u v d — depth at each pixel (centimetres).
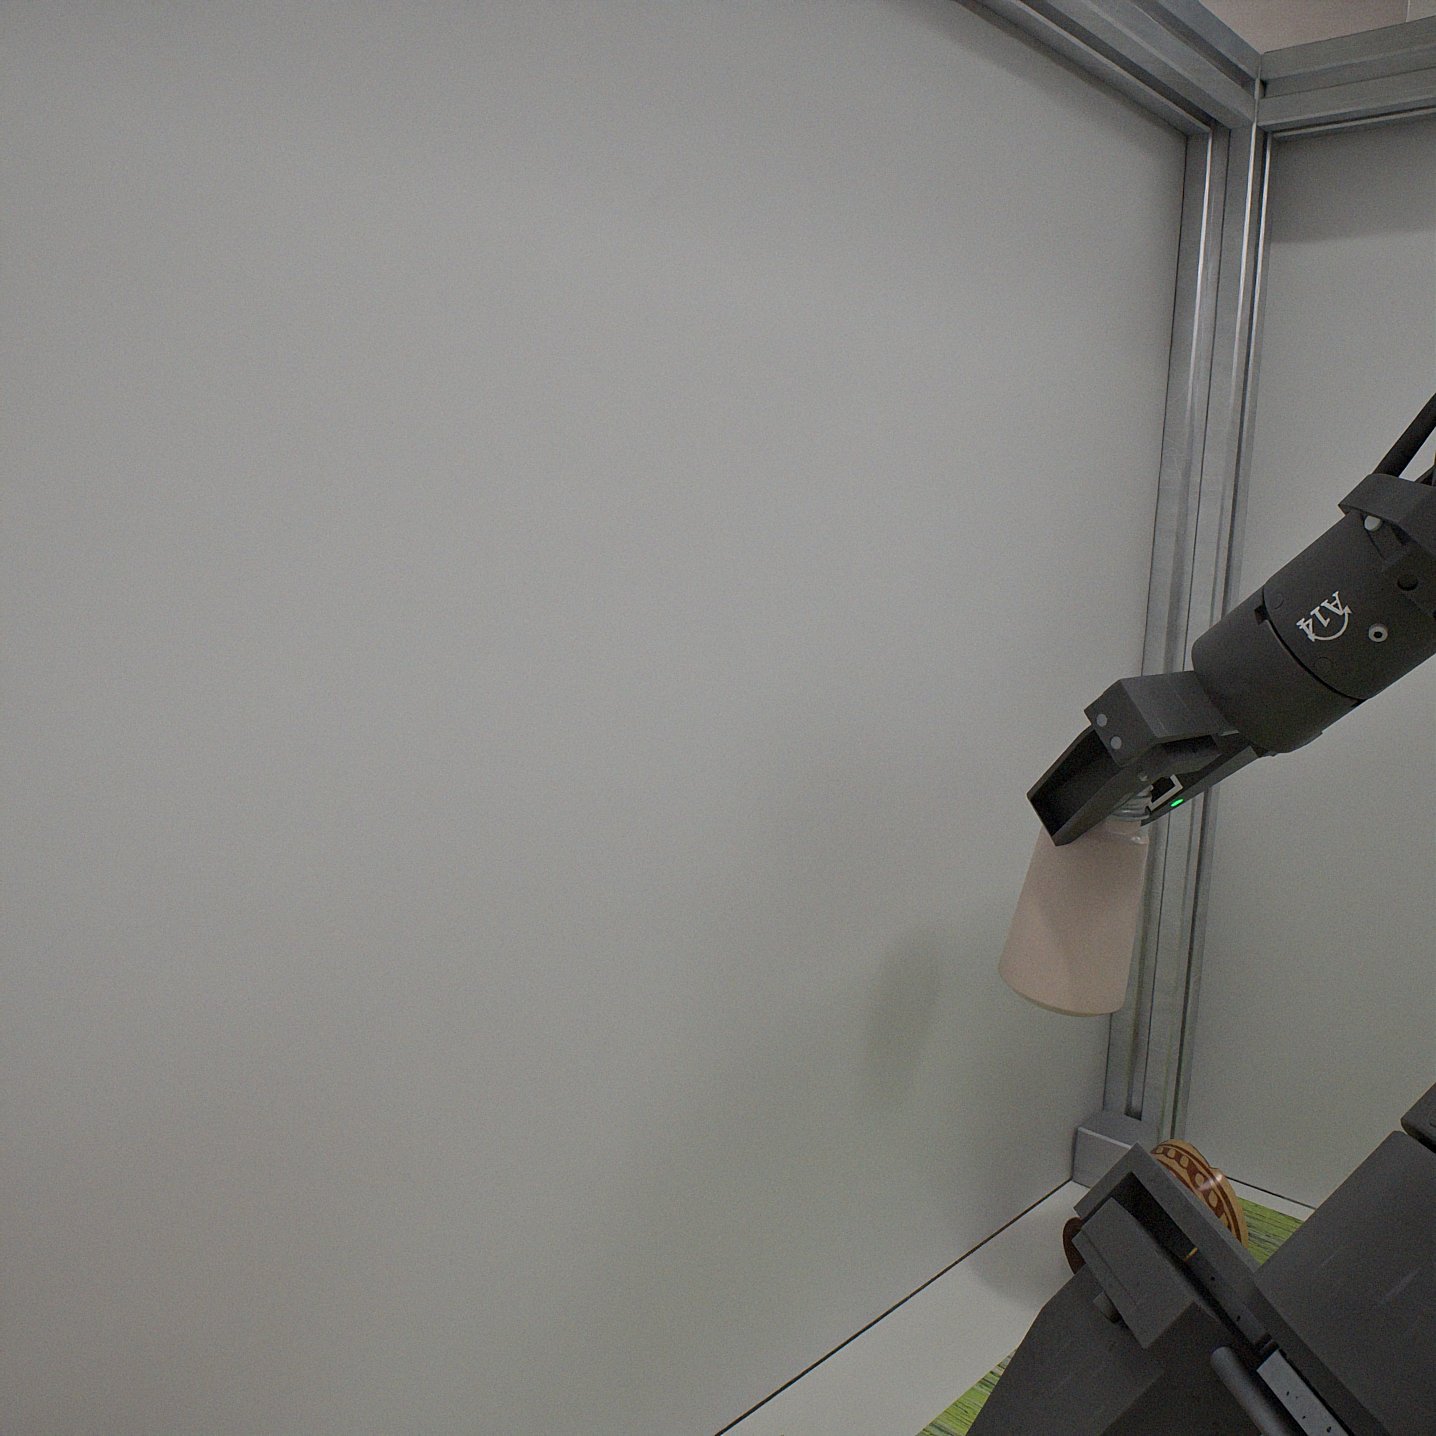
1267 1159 78.4
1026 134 60.8
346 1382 40.6
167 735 33.7
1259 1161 78.8
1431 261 68.7
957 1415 57.2
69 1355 33.7
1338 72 68.3
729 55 45.7
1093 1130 78.1
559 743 43.8
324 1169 39.0
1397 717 71.7
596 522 43.8
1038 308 63.6
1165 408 75.6
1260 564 76.2
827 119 50.0
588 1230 47.9
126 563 32.3
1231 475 74.0
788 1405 57.6
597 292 42.5
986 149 58.4
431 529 38.9
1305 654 46.1
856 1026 59.6
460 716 40.5
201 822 34.7
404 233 37.0
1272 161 73.1
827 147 50.2
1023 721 67.8
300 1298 38.9
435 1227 42.5
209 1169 36.1
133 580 32.5
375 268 36.4
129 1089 34.1
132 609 32.6
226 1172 36.5
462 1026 42.2
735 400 48.2
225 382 33.6
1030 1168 75.0
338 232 35.4
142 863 33.6
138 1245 34.8
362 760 38.1
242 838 35.6
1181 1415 23.5
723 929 51.6
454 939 41.5
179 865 34.4
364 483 37.0
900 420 56.1
